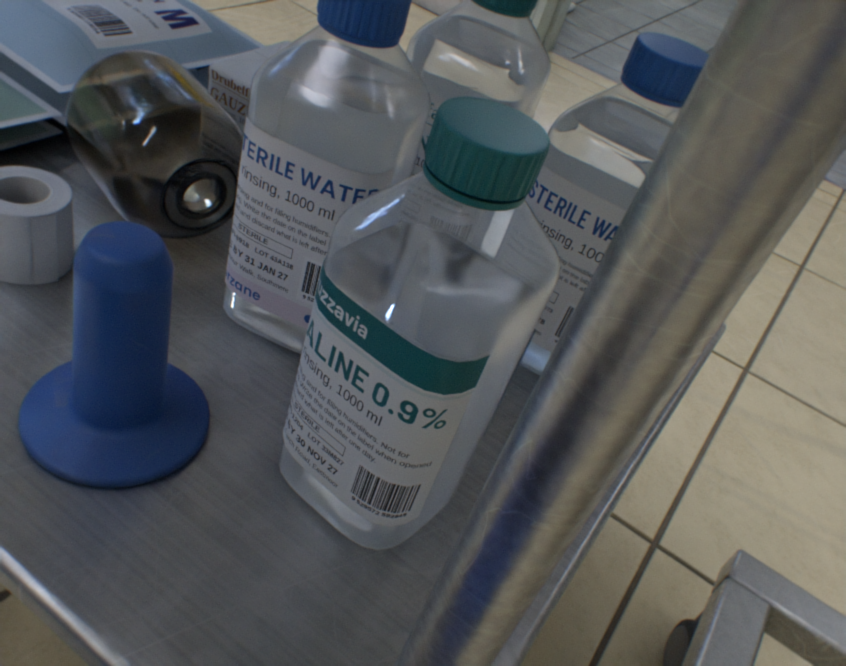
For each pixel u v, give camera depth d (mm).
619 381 150
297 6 1820
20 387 426
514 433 179
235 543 386
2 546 357
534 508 177
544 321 517
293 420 392
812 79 112
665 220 132
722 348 1192
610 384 151
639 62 439
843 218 1685
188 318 498
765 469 1006
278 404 462
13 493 378
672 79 432
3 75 605
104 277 341
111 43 622
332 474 384
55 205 469
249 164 432
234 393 460
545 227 486
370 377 338
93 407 390
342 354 344
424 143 532
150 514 387
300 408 383
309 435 384
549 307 510
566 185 467
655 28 2452
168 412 420
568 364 157
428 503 395
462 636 212
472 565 197
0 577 359
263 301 480
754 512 941
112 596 352
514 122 309
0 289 477
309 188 423
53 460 388
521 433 174
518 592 197
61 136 617
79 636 339
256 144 423
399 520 384
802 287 1405
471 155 289
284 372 483
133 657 335
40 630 633
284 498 413
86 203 561
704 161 124
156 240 356
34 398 412
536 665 717
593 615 773
